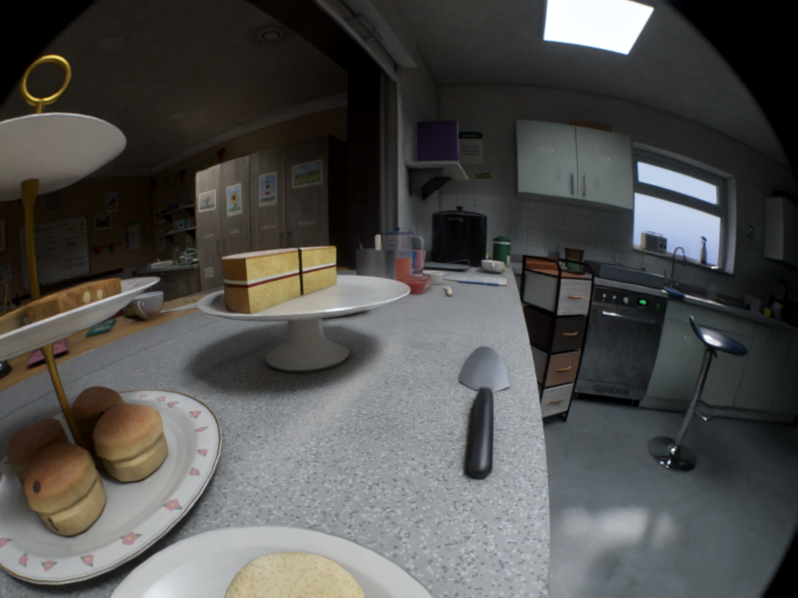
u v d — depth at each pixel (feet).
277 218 8.249
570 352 5.311
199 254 9.835
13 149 0.199
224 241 9.221
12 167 0.230
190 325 2.009
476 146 7.226
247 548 0.455
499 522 0.563
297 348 1.340
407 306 2.404
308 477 0.707
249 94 6.774
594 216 6.680
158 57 3.577
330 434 0.878
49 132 0.244
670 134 4.739
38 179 0.346
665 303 5.068
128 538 0.406
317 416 0.966
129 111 5.418
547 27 3.159
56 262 8.358
